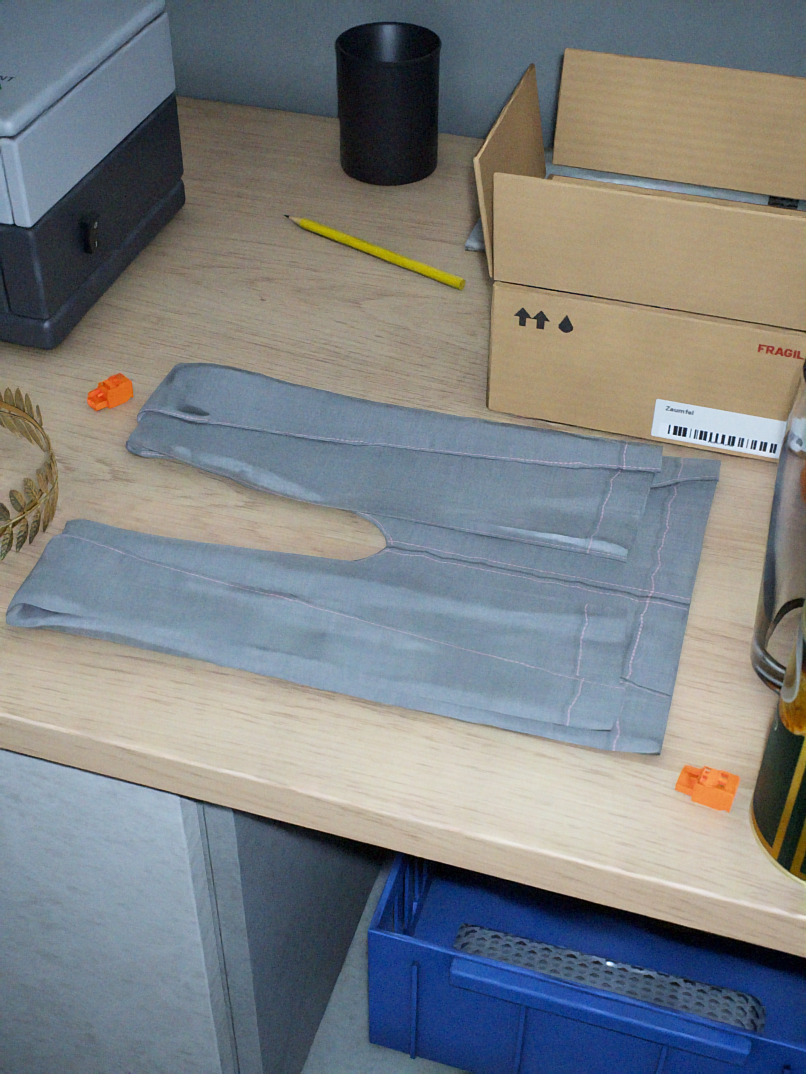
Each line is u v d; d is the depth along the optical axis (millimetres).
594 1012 912
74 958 865
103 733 677
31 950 875
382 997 1002
